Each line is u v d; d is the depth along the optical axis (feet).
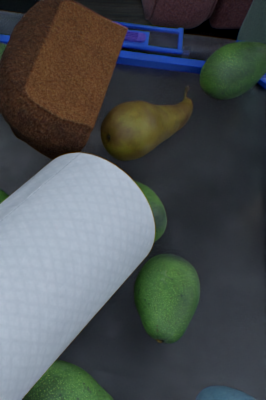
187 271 1.591
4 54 1.766
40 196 1.408
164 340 1.560
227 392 1.463
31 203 1.392
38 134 1.728
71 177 1.452
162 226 1.709
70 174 1.462
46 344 1.268
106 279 1.403
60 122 1.715
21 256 1.271
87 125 1.739
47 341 1.268
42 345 1.257
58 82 1.755
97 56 1.860
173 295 1.553
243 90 2.054
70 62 1.804
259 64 2.013
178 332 1.545
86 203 1.397
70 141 1.740
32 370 1.254
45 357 1.283
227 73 2.004
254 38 2.977
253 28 3.009
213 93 2.066
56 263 1.294
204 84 2.072
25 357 1.220
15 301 1.216
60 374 1.438
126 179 1.474
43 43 1.789
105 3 4.367
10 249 1.279
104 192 1.430
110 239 1.397
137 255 1.504
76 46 1.839
